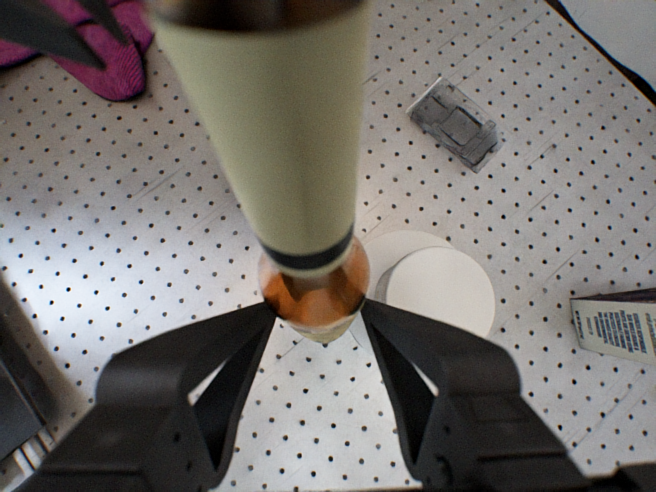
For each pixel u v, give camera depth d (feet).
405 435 0.253
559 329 0.877
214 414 0.253
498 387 0.176
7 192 0.916
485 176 0.945
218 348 0.221
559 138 0.968
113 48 0.890
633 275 0.904
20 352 0.846
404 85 0.988
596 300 0.795
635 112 0.988
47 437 0.800
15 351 0.846
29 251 0.890
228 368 0.300
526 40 1.022
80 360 0.846
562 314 0.884
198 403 0.263
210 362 0.208
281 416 0.832
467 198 0.933
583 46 1.023
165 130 0.953
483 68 1.002
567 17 1.268
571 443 0.830
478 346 0.196
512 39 1.030
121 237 0.900
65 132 0.948
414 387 0.284
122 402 0.165
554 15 1.040
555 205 0.934
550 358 0.864
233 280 0.886
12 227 0.900
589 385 0.854
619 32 0.958
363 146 0.954
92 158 0.936
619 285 0.899
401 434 0.264
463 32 1.023
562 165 0.954
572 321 0.893
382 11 1.030
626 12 0.911
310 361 0.855
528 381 0.854
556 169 0.955
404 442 0.256
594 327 0.809
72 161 0.934
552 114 0.981
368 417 0.834
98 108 0.962
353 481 0.809
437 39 1.017
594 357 0.866
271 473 0.809
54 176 0.926
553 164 0.954
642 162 0.961
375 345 0.349
